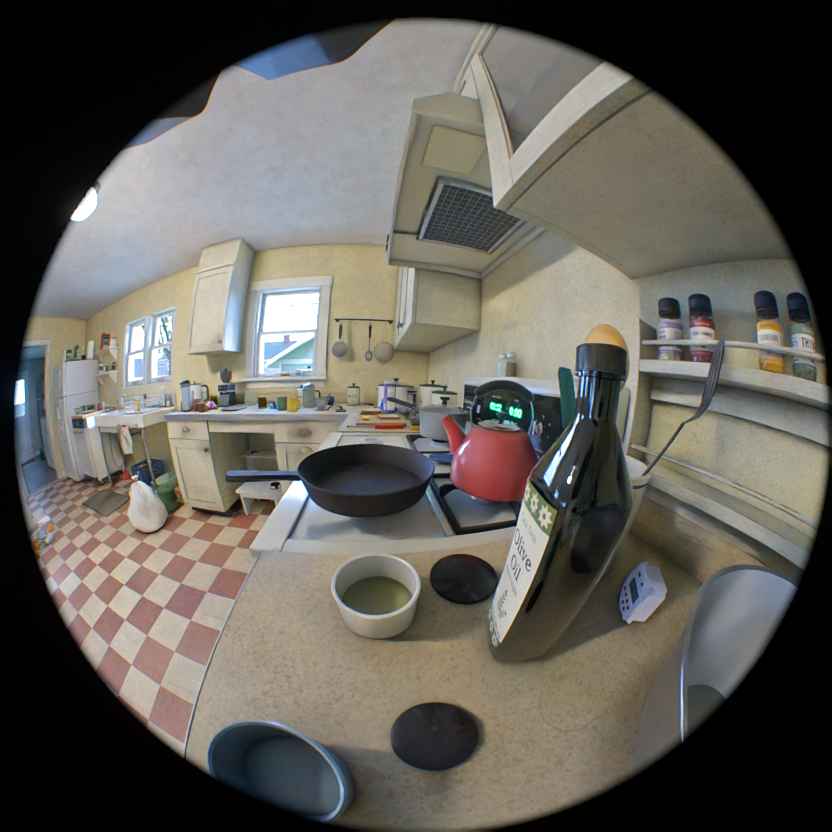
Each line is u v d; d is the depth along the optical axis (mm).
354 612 158
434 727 76
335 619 183
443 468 654
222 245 1194
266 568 230
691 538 177
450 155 289
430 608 211
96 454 929
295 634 152
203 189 515
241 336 1680
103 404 1095
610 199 132
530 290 637
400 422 1151
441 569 266
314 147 559
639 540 278
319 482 432
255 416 1324
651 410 293
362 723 78
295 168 684
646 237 161
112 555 484
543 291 576
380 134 547
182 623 483
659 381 264
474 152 271
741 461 118
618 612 160
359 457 551
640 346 259
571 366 506
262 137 361
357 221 1376
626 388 335
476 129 205
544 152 105
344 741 58
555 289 525
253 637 131
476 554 305
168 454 1706
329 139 527
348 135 525
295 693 90
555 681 105
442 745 60
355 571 229
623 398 337
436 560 292
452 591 230
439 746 59
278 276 1659
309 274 1722
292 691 91
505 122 132
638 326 253
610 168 87
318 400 1503
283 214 1107
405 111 401
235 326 1548
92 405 963
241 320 1627
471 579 247
